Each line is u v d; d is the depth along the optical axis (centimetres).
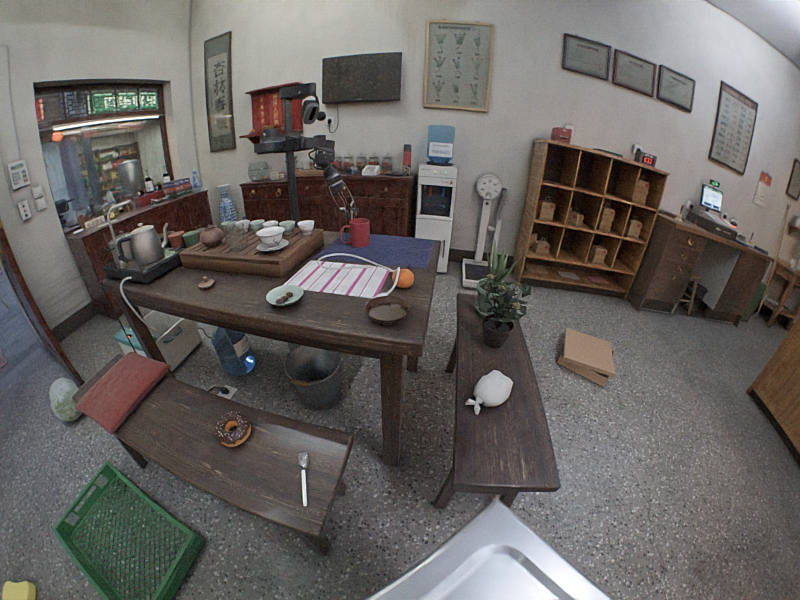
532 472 57.2
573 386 137.3
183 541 59.8
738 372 130.7
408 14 166.3
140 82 160.7
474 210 250.2
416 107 210.7
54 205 113.0
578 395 131.4
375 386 137.7
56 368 107.9
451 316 195.1
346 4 165.4
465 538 17.4
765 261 146.1
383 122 221.8
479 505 86.0
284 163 254.5
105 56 108.0
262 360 147.6
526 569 14.8
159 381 72.5
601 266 218.8
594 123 185.5
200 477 49.7
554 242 228.9
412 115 214.9
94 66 103.2
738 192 165.9
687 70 130.0
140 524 58.6
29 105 65.4
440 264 248.4
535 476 56.2
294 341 74.3
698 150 164.3
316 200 227.0
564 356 146.5
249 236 99.4
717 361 144.8
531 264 261.5
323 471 57.1
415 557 69.8
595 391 133.0
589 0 127.2
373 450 106.5
